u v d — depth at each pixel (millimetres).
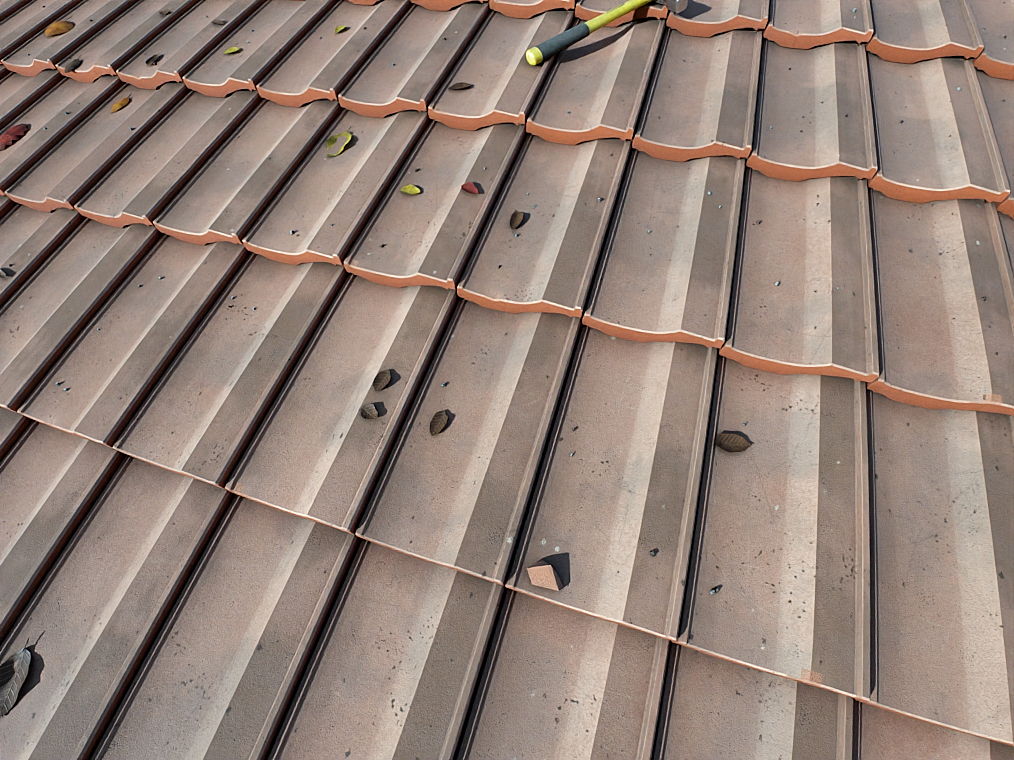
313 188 874
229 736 514
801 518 569
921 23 925
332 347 738
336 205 818
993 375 598
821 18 946
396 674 549
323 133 942
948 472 590
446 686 529
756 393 661
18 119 1054
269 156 898
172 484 678
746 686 524
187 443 673
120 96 1072
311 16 1092
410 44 1042
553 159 873
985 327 633
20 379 727
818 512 561
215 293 788
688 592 539
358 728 527
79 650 577
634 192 816
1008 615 497
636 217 790
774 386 664
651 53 932
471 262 753
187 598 598
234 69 1038
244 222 812
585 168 833
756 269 725
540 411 651
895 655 503
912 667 497
